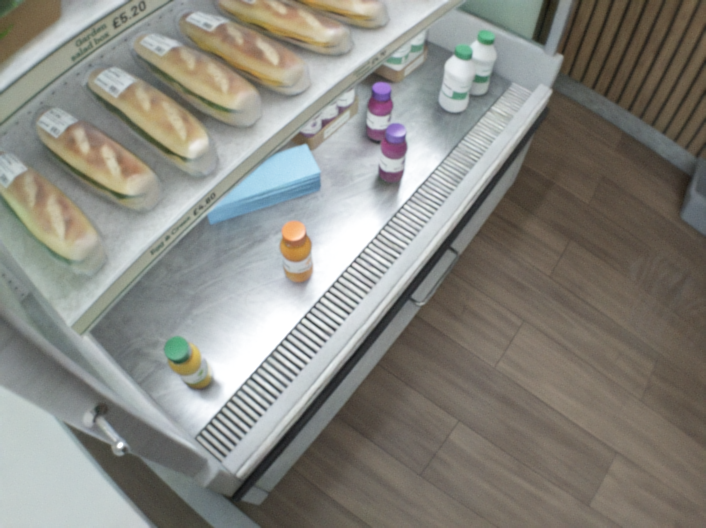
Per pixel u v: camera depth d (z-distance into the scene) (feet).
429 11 2.730
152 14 1.372
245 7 2.486
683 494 3.655
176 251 3.231
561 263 4.924
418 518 3.721
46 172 2.111
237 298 3.069
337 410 3.878
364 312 2.871
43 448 1.723
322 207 3.411
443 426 4.116
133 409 1.389
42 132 2.001
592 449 3.960
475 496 3.802
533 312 4.649
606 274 4.863
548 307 4.675
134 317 2.990
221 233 3.303
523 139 3.991
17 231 1.942
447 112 3.899
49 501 1.613
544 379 4.312
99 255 1.802
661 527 3.518
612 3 4.772
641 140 5.861
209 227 3.326
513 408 4.183
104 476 1.709
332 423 4.130
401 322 4.060
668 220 5.243
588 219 5.211
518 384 4.294
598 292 4.757
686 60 4.581
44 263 1.862
